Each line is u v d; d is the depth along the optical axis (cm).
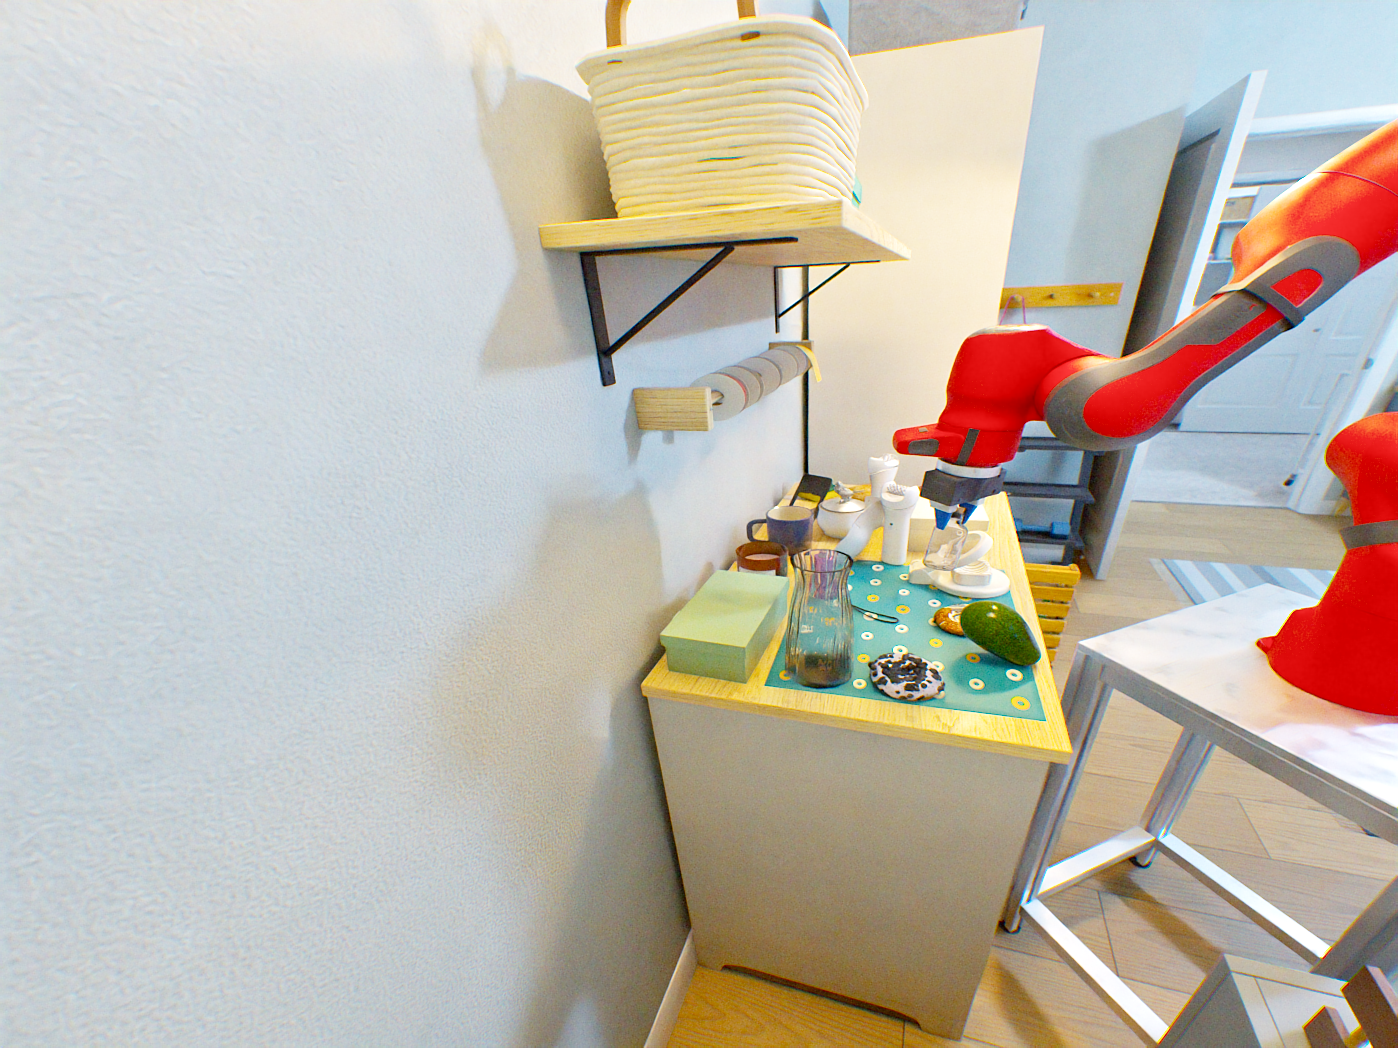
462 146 41.5
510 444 49.6
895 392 146.9
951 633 82.5
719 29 41.6
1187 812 141.5
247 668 31.7
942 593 93.2
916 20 119.7
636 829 83.4
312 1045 38.0
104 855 26.8
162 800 28.7
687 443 85.6
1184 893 123.2
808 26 41.6
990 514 123.4
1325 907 119.2
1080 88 183.8
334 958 38.8
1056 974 110.0
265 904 34.1
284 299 31.5
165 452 27.3
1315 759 60.9
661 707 77.6
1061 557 262.0
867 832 78.8
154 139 25.7
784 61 42.6
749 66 42.8
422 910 45.9
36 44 22.2
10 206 22.0
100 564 25.6
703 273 54.2
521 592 53.2
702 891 99.4
